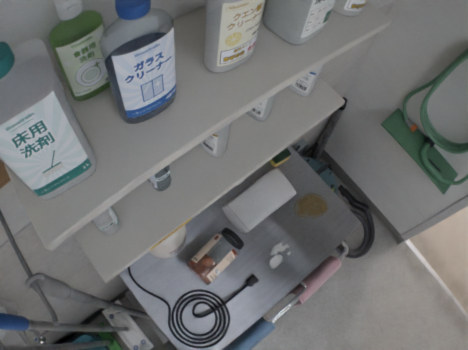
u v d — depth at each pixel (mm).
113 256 631
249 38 433
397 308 1842
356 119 1703
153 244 650
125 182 395
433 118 1296
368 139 1718
